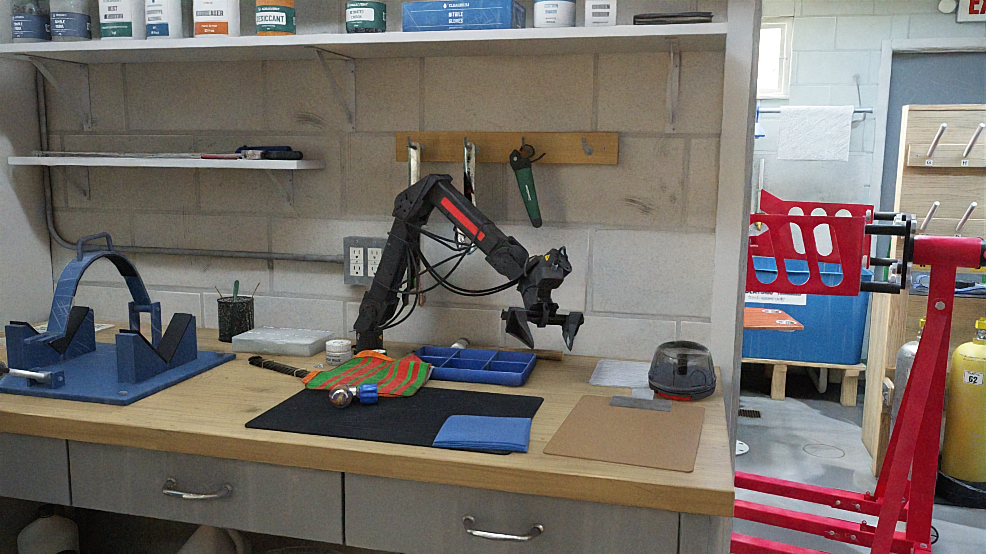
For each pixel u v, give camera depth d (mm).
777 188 4987
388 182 1899
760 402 4516
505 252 1630
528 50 1700
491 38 1546
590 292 1815
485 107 1814
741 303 1772
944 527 2998
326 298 1984
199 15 1759
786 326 3469
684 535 1159
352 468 1235
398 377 1586
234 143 1987
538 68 1772
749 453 3730
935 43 4649
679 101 1706
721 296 1730
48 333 1507
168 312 2106
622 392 1546
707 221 1726
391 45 1647
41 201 2132
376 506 1285
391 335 1952
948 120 3184
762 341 4527
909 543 2605
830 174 4898
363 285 1953
